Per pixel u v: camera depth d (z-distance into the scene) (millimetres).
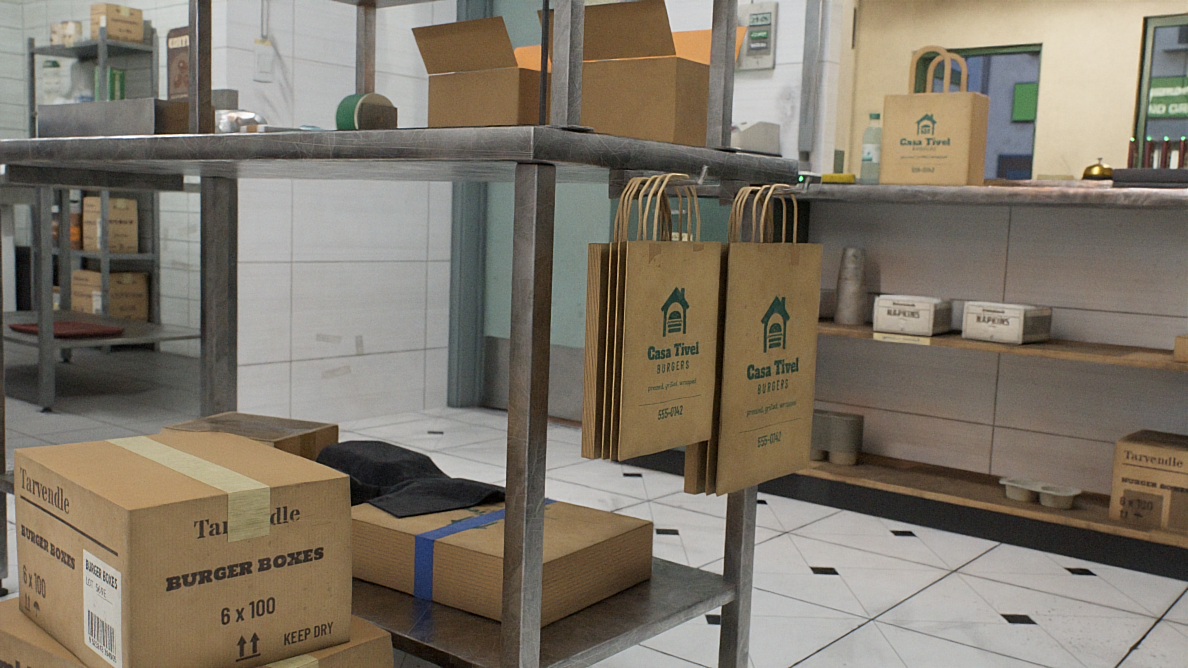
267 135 1512
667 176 1297
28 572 1324
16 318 4958
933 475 3197
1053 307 3107
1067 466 3110
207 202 2546
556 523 1690
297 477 1254
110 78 5748
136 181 2419
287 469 1289
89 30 6275
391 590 1631
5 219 6215
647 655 2071
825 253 3531
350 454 1990
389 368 4374
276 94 3851
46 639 1275
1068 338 3087
